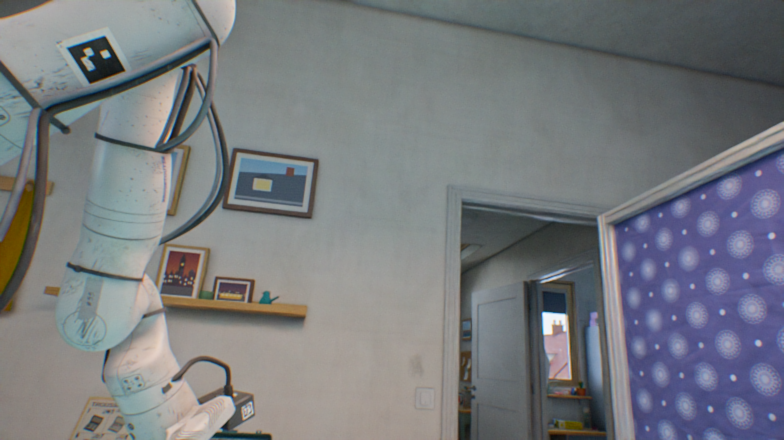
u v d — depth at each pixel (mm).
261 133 2077
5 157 327
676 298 934
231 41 2191
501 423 3943
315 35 2293
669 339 941
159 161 419
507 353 4027
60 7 307
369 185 2102
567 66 2551
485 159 2264
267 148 2061
